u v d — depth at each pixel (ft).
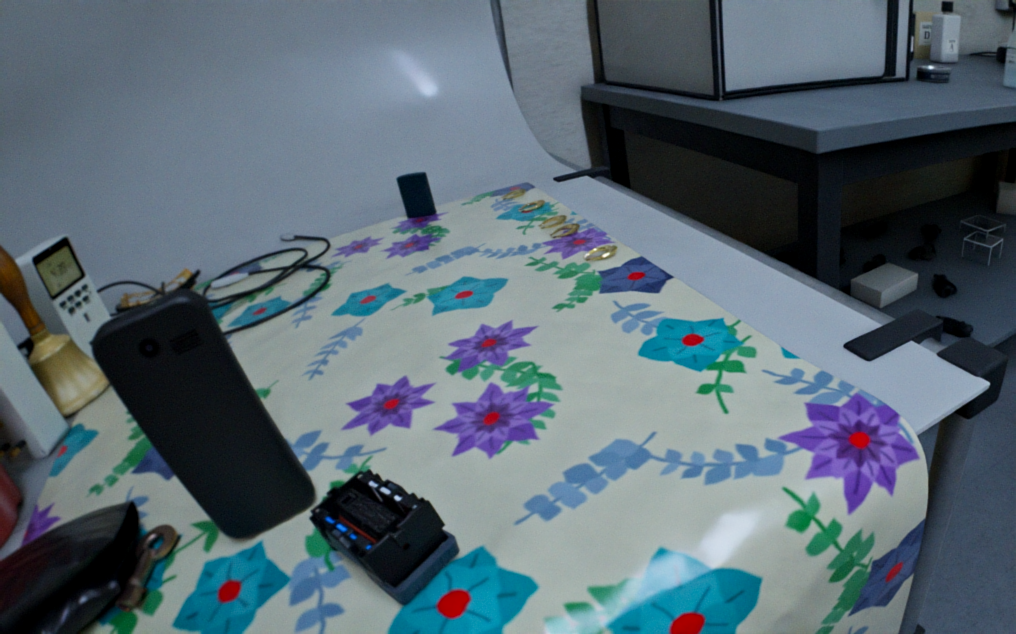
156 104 1.861
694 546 0.782
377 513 0.689
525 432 0.999
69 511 0.712
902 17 3.128
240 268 1.754
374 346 1.250
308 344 1.261
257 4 1.998
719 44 2.535
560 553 0.759
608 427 1.013
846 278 4.740
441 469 0.910
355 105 2.470
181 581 0.645
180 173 1.981
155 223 1.878
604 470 0.916
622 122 3.494
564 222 1.893
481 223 1.956
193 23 1.830
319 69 2.334
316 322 1.359
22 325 1.387
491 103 2.845
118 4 1.532
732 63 2.627
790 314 1.356
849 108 2.455
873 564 1.004
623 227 1.859
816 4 2.740
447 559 0.734
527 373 1.153
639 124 3.322
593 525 0.806
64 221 1.638
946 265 4.959
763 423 1.006
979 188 6.910
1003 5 5.713
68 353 0.977
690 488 0.865
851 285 4.423
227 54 2.011
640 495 0.858
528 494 0.869
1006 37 6.158
